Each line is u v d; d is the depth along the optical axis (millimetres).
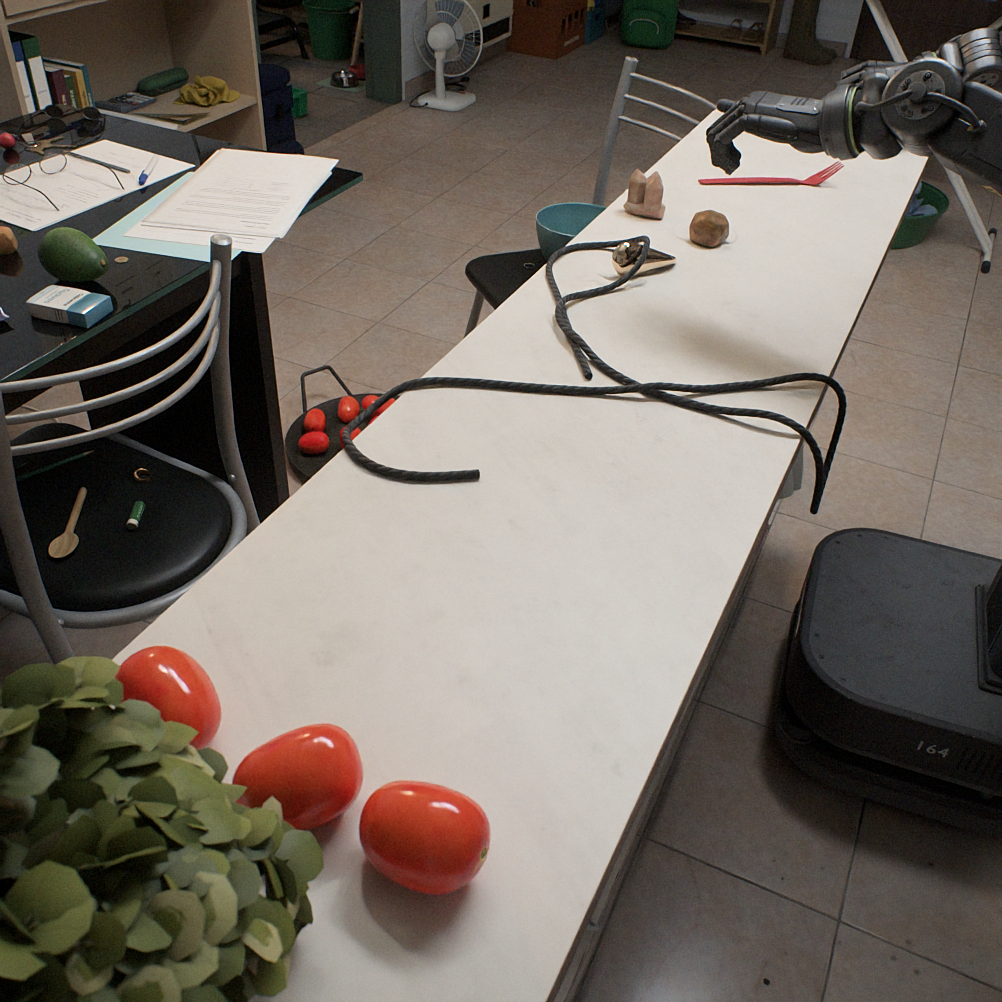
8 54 2234
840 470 2352
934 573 1693
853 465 2371
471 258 3189
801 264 1151
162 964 346
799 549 2114
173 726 458
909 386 2679
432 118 4298
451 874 482
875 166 1434
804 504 2240
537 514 761
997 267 3331
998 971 1401
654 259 1101
